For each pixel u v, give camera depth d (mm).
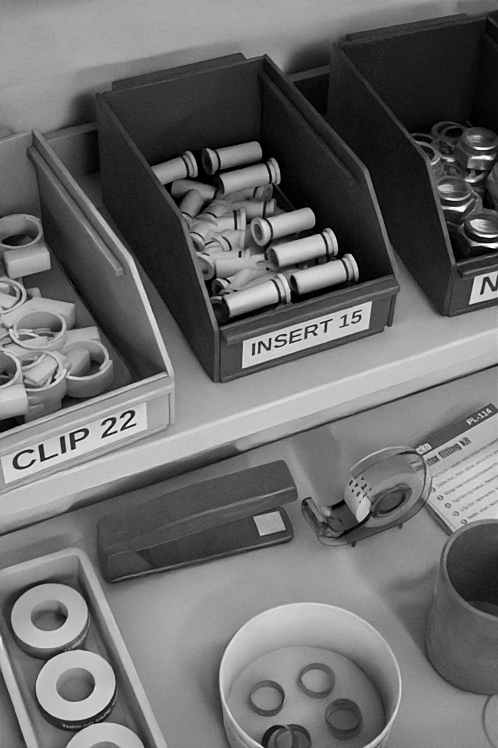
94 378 578
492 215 649
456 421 1015
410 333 638
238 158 685
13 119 692
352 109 685
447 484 958
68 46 676
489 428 996
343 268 618
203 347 604
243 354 600
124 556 876
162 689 839
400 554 921
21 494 565
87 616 855
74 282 651
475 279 631
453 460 975
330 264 619
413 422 1013
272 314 591
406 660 859
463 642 803
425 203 628
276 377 614
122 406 549
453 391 1038
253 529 924
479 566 858
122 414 563
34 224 630
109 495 958
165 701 833
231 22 712
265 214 674
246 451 997
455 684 840
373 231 618
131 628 871
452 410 1023
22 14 651
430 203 623
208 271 646
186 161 675
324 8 734
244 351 599
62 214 627
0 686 837
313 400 614
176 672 848
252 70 680
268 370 617
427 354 630
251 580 902
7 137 620
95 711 805
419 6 765
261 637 840
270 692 836
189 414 595
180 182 687
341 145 623
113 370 609
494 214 650
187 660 855
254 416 602
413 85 728
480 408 1026
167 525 870
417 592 898
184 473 971
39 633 845
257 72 682
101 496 955
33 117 697
